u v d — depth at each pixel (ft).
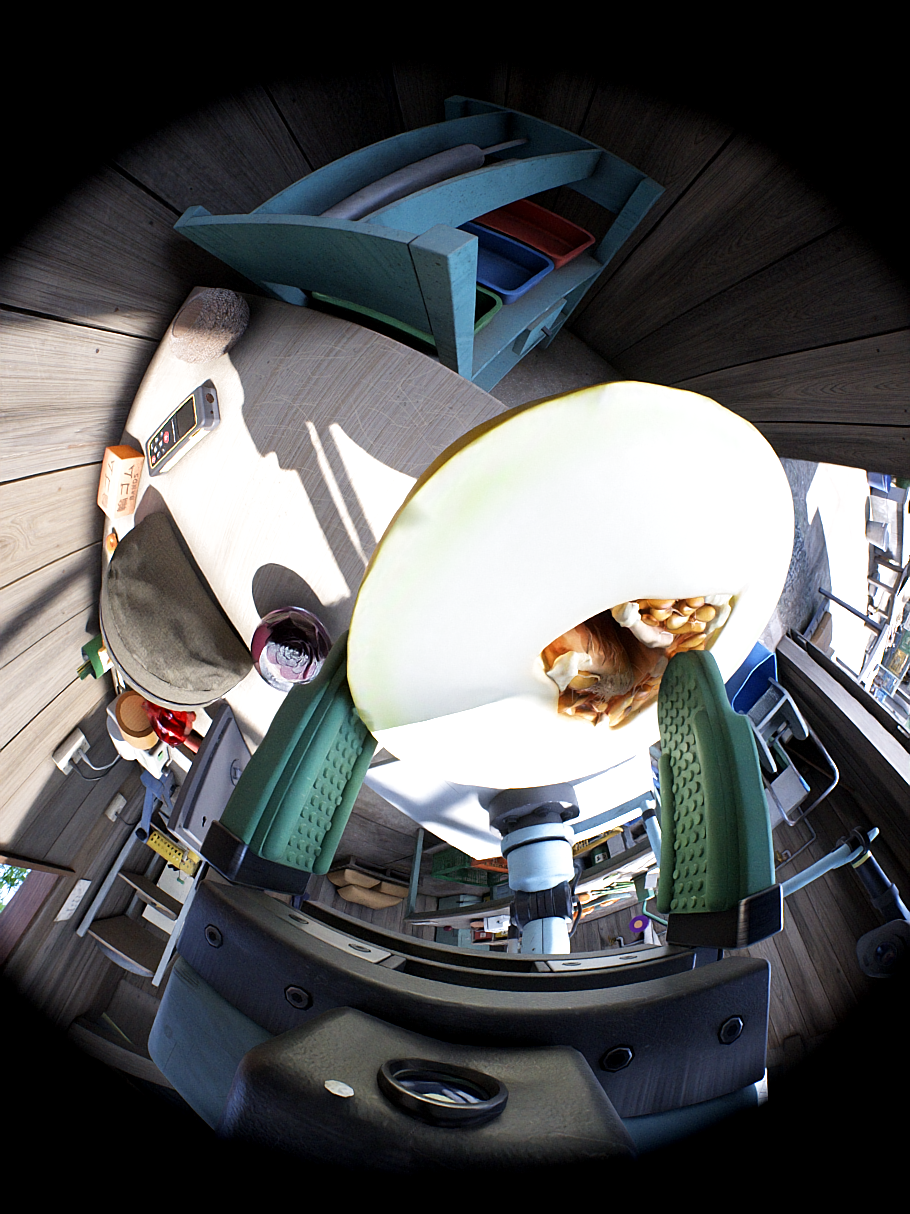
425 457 0.733
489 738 0.274
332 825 0.208
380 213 0.211
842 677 1.846
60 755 0.570
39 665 0.460
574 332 2.201
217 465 0.726
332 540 0.833
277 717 0.215
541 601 0.183
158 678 0.603
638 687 0.291
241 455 0.719
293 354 0.584
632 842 5.684
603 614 0.322
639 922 1.871
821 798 1.042
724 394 1.331
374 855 7.280
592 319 1.781
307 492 0.775
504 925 2.933
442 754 0.283
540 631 0.198
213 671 0.801
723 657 0.273
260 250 0.259
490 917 3.174
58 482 0.352
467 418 0.684
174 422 0.564
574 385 2.573
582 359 2.402
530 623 0.192
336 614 0.928
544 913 0.819
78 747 0.779
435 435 0.707
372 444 0.720
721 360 1.022
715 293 0.495
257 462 0.732
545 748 0.307
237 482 0.755
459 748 0.279
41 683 0.475
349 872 7.118
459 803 1.548
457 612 0.181
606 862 2.395
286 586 0.897
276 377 0.615
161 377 0.525
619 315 1.461
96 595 0.923
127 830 1.614
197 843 0.605
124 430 0.594
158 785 1.449
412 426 0.698
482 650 0.202
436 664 0.204
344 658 0.265
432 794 1.516
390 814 5.890
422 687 0.217
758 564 0.189
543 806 1.312
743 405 1.220
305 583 0.890
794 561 2.989
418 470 0.748
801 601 3.278
